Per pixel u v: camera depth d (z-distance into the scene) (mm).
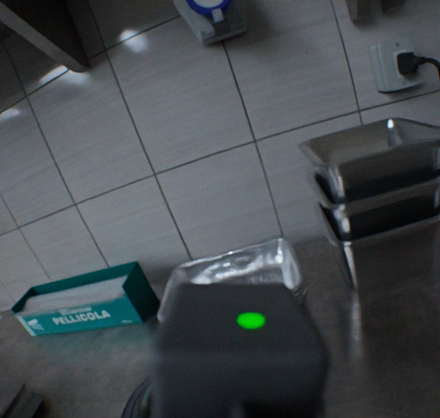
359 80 441
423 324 283
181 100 480
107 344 454
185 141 510
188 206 562
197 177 537
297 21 411
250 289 70
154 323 473
